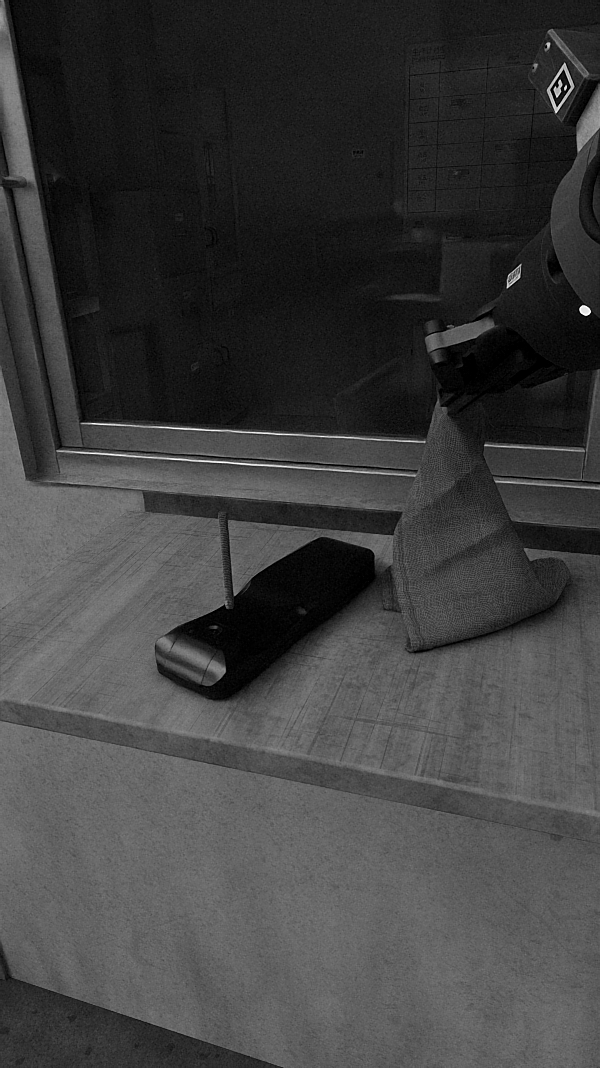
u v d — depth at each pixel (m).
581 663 0.468
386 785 0.393
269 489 0.740
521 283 0.347
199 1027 1.189
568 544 0.642
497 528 0.498
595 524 0.635
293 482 0.728
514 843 0.813
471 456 0.493
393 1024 1.024
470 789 0.377
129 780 0.975
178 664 0.461
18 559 0.865
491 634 0.503
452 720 0.424
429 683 0.457
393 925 0.935
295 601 0.510
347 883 0.928
